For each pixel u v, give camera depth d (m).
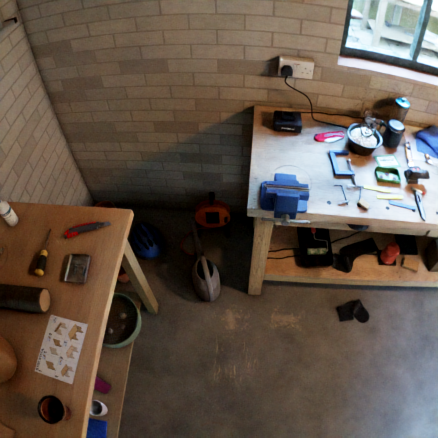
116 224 1.281
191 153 1.932
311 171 1.371
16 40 1.244
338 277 1.803
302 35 1.269
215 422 1.630
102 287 1.143
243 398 1.700
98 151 1.978
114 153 1.983
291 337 1.879
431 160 1.398
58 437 0.852
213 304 2.005
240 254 2.179
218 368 1.798
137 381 1.757
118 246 1.230
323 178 1.350
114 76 1.530
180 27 1.298
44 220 1.302
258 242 1.549
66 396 0.931
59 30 1.302
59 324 1.066
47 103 1.645
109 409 1.514
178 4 1.205
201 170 2.040
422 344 1.786
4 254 1.218
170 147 1.908
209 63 1.443
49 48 1.384
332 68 1.380
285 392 1.708
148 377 1.771
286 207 1.174
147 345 1.874
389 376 1.704
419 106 1.444
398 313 1.912
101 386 1.479
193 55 1.414
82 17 1.252
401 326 1.865
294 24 1.232
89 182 2.231
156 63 1.461
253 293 2.014
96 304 1.109
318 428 1.580
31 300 1.026
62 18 1.249
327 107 1.563
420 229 1.261
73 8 1.210
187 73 1.498
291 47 1.327
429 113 1.463
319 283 2.053
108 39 1.355
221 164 1.982
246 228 2.280
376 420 1.568
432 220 1.229
